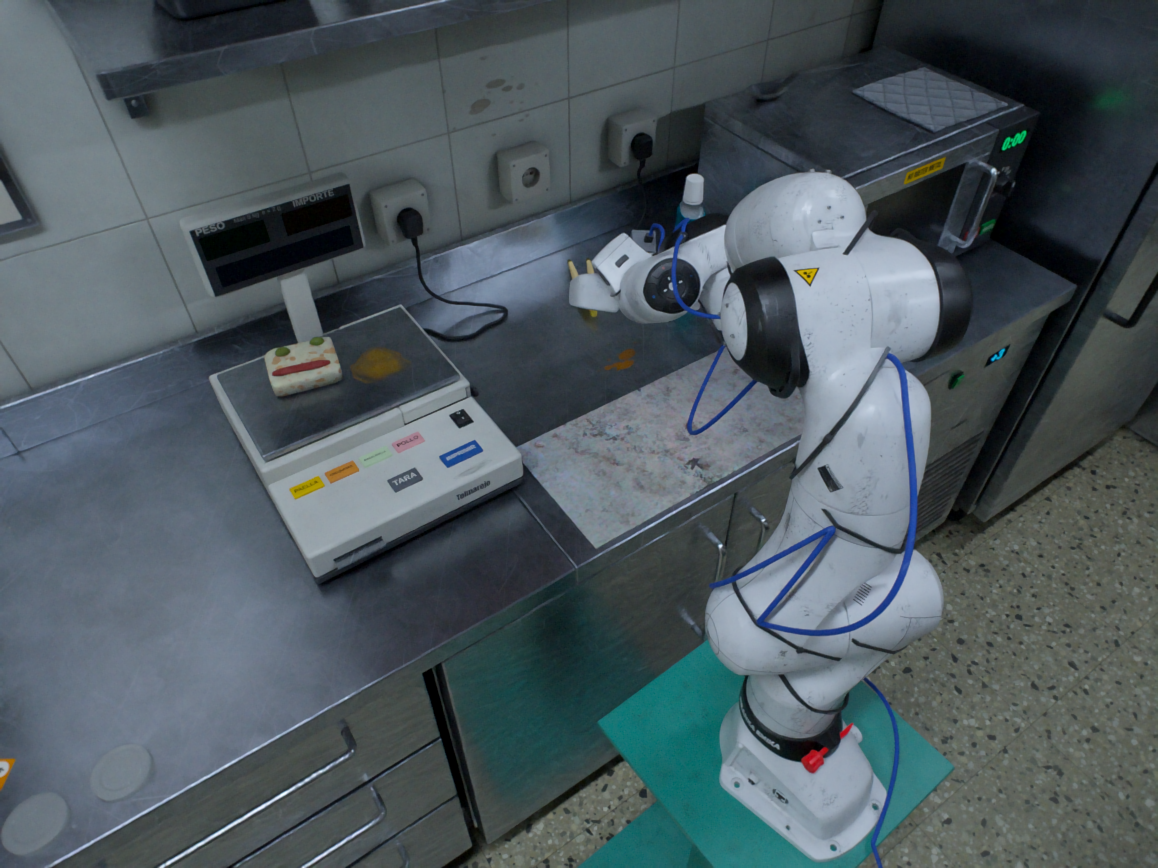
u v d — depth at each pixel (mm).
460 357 1478
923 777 1087
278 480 1178
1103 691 2013
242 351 1428
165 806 943
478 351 1490
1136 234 1575
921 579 848
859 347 693
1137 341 1978
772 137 1451
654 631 1466
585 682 1425
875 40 1866
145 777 957
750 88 1562
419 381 1260
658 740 1118
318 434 1183
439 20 990
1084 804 1826
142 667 1053
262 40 893
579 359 1477
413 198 1409
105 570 1155
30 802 928
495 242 1605
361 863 1370
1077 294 1717
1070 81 1559
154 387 1374
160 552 1177
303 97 1255
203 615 1106
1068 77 1559
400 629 1094
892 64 1674
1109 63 1493
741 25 1667
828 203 740
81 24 910
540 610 1179
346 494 1157
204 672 1049
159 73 855
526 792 1575
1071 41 1530
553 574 1156
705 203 1669
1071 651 2087
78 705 1018
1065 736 1933
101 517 1220
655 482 1272
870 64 1673
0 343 1218
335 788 1172
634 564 1263
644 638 1458
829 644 822
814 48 1827
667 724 1134
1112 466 2526
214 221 1125
